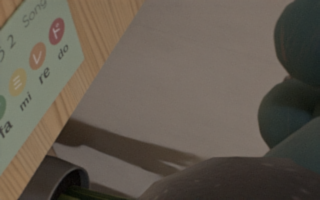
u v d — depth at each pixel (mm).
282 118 119
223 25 718
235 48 739
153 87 878
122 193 1197
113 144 1060
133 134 1004
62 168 1010
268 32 694
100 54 643
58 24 566
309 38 103
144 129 977
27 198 992
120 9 649
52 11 553
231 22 708
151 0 739
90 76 640
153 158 1036
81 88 633
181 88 850
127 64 862
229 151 918
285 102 120
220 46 748
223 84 803
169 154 1003
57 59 581
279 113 120
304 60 104
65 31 578
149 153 1029
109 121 1006
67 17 574
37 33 545
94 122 1031
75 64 608
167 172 1052
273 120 120
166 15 748
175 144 971
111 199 1017
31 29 537
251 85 779
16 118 556
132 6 667
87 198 1024
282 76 740
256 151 887
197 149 953
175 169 1032
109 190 1213
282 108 119
